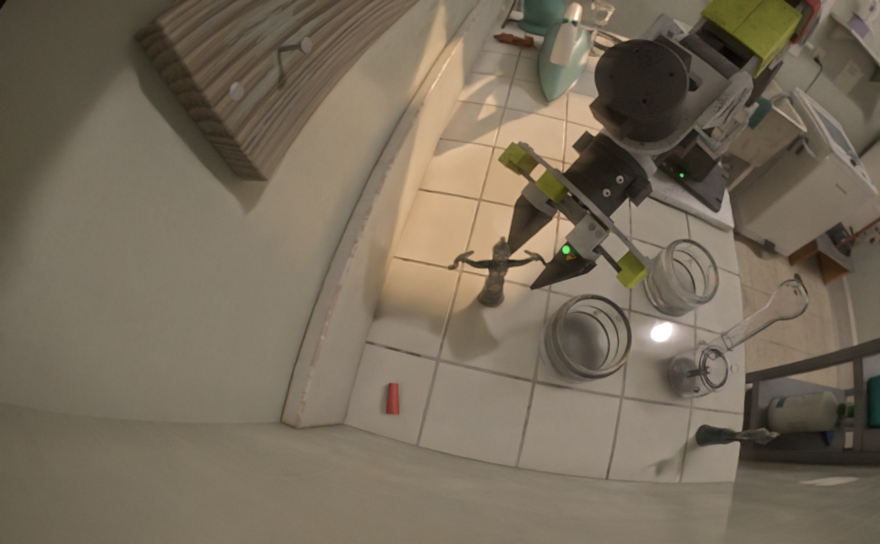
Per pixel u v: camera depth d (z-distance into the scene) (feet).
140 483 0.170
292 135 0.460
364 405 1.082
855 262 3.650
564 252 0.824
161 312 0.333
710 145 1.160
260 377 0.626
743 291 4.436
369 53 0.692
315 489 0.386
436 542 0.328
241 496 0.267
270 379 0.668
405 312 1.194
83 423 0.176
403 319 1.186
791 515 0.387
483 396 1.099
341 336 0.913
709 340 1.161
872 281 3.109
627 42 0.418
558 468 1.015
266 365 0.645
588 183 0.711
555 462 1.022
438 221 1.322
